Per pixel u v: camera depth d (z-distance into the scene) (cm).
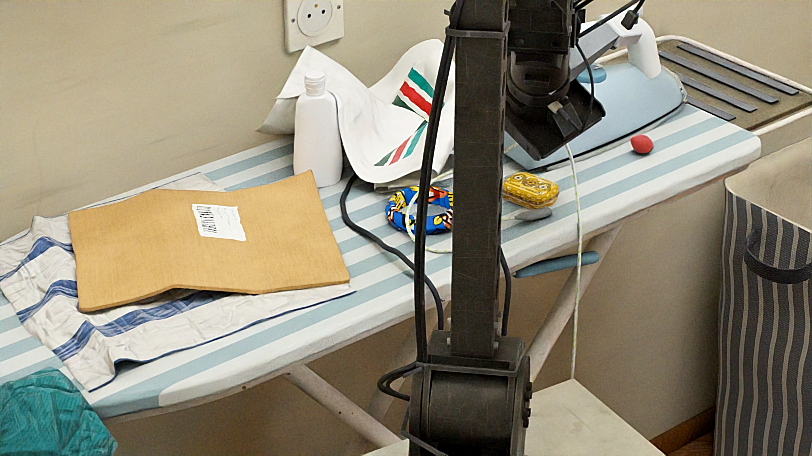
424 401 122.9
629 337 268.0
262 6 194.6
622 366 270.0
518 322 248.3
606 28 166.8
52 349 158.1
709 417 290.8
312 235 175.9
